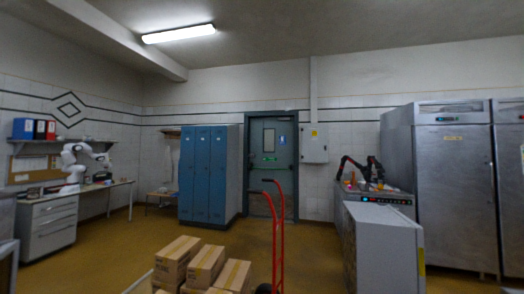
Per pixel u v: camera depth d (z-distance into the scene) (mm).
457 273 1780
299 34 2391
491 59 2412
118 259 1948
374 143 2687
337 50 2784
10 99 2078
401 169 2068
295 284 1621
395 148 2199
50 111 2409
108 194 3041
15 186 2113
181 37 2356
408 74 2640
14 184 2094
